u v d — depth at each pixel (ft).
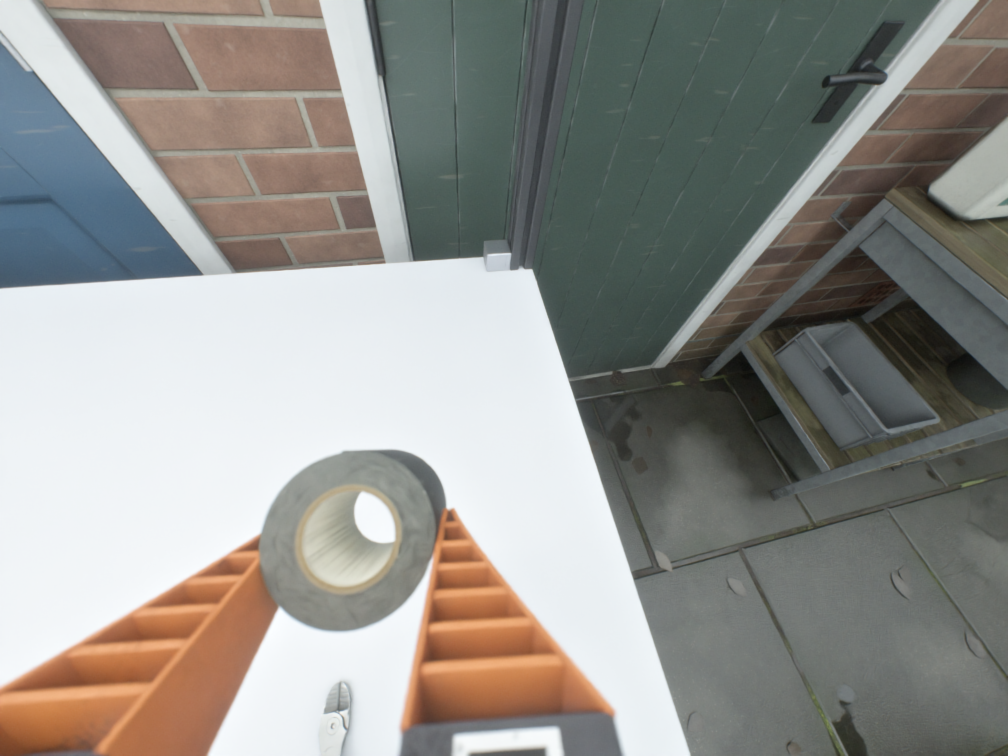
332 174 2.009
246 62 1.553
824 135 2.515
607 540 1.353
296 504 0.355
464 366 1.689
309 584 0.343
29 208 1.863
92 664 0.267
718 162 2.505
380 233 2.324
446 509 0.416
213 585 0.324
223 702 0.295
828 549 3.989
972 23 2.107
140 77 1.522
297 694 1.063
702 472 4.316
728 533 3.979
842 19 1.933
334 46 1.536
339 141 1.878
